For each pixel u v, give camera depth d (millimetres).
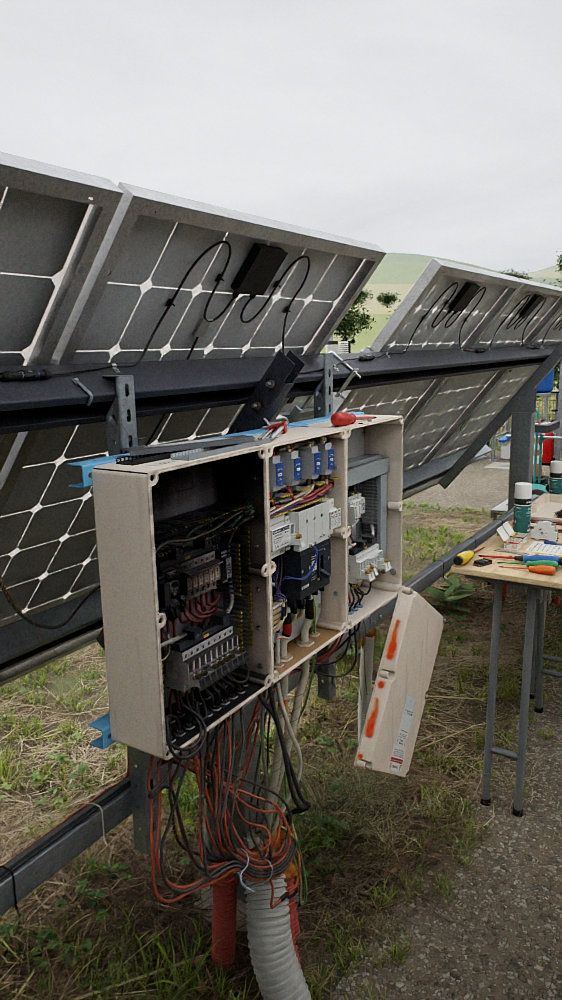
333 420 1823
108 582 1320
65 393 1297
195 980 1881
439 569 3113
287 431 1763
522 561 2485
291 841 2053
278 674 1632
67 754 2867
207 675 1395
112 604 1325
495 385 4314
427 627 2298
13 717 3136
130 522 1261
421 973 1885
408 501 7495
